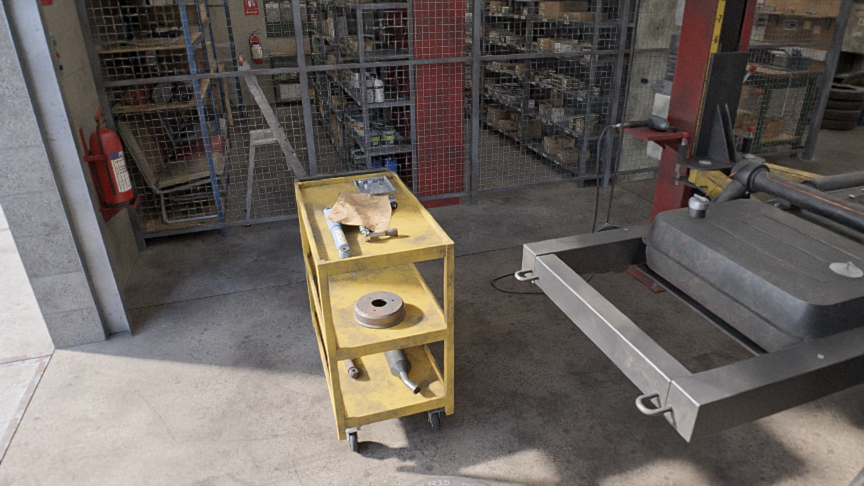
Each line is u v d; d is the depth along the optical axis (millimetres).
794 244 1389
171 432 2236
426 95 4040
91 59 3226
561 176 5104
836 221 1689
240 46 8006
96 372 2592
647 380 1142
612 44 4668
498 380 2514
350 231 1979
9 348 2767
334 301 2185
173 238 3986
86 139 2999
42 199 2455
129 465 2076
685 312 2994
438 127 4174
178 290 3299
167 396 2437
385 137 4196
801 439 2134
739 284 1319
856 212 1603
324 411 2346
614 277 3363
